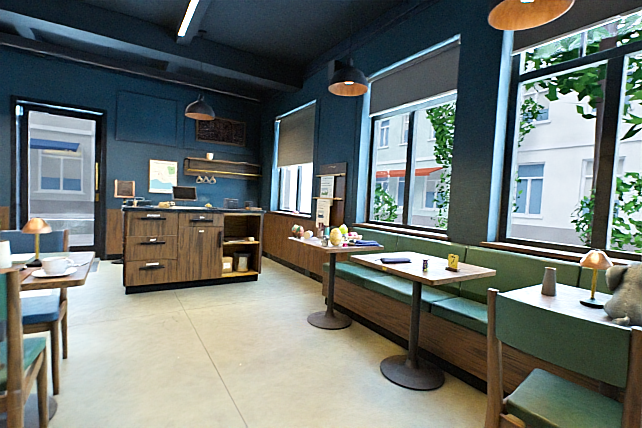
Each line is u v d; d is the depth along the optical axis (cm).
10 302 102.4
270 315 301.9
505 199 239.2
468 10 250.9
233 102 587.0
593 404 111.8
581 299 134.4
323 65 427.1
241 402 173.3
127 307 304.1
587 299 133.1
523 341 98.5
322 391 186.8
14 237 192.6
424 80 295.2
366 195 371.5
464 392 192.9
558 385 122.9
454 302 221.4
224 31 379.8
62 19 325.6
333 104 408.2
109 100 485.6
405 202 322.7
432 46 281.2
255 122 611.7
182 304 319.6
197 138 556.2
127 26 355.8
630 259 180.4
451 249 249.2
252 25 363.3
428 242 268.2
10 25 391.1
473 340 195.1
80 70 464.4
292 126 520.4
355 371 210.5
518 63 232.8
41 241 199.1
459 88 256.6
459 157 255.7
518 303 98.6
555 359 91.3
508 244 228.8
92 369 197.6
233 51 420.4
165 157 532.6
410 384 195.6
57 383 171.8
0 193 428.0
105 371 196.1
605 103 190.7
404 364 213.3
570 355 88.2
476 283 227.7
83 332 247.2
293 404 173.8
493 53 233.5
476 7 245.3
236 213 395.4
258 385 189.6
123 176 502.3
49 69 445.9
